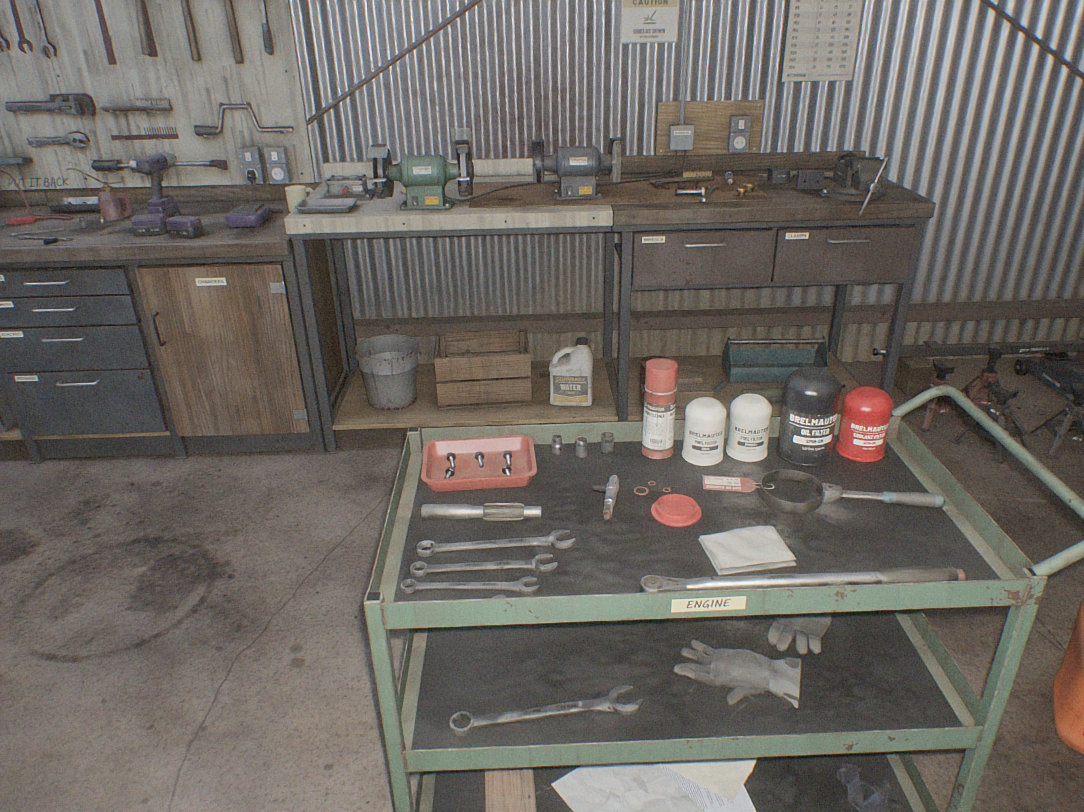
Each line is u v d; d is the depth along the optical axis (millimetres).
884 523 1455
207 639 2414
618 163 3018
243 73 3302
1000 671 1331
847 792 1674
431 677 1570
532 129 3570
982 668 2260
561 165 3029
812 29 3323
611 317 3822
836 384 1577
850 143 3651
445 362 3344
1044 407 3661
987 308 3929
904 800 1672
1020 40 3485
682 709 1489
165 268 2988
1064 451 3311
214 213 3339
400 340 3545
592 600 1228
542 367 3829
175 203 3238
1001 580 1241
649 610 1242
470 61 3449
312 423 3329
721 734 1438
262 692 2225
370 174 3514
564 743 1372
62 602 2574
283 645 2386
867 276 3103
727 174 3345
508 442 1692
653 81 3500
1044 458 3264
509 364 3374
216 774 1991
